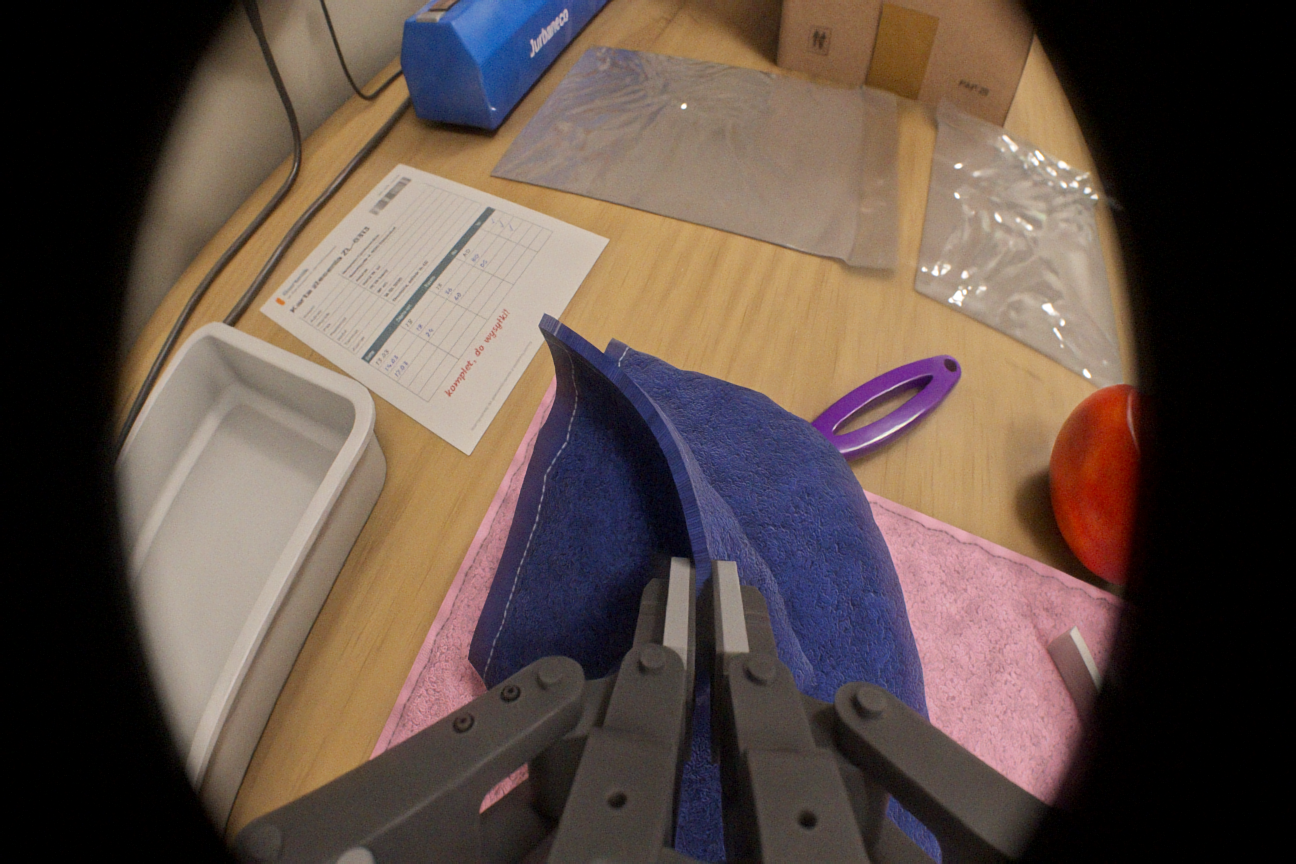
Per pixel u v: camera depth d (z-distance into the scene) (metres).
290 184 0.356
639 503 0.155
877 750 0.064
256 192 0.371
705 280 0.277
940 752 0.062
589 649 0.153
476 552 0.201
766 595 0.138
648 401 0.128
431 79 0.348
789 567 0.152
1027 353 0.239
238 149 0.352
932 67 0.351
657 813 0.052
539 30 0.385
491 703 0.075
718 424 0.181
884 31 0.349
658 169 0.334
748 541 0.142
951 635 0.171
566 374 0.163
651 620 0.106
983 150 0.336
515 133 0.371
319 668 0.184
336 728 0.173
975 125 0.354
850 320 0.256
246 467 0.229
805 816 0.052
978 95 0.347
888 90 0.377
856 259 0.279
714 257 0.286
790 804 0.052
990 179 0.317
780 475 0.168
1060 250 0.279
